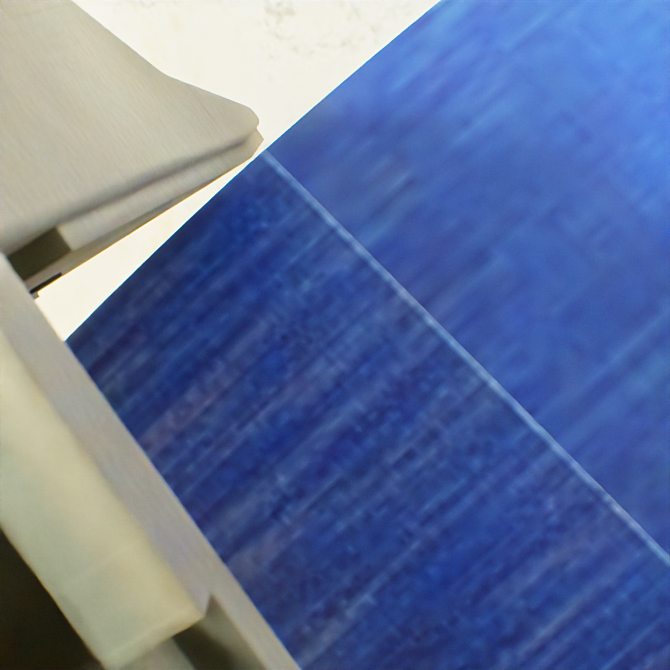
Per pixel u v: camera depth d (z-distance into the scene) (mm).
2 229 56
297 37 236
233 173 250
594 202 113
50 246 64
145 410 114
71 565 51
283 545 113
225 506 114
